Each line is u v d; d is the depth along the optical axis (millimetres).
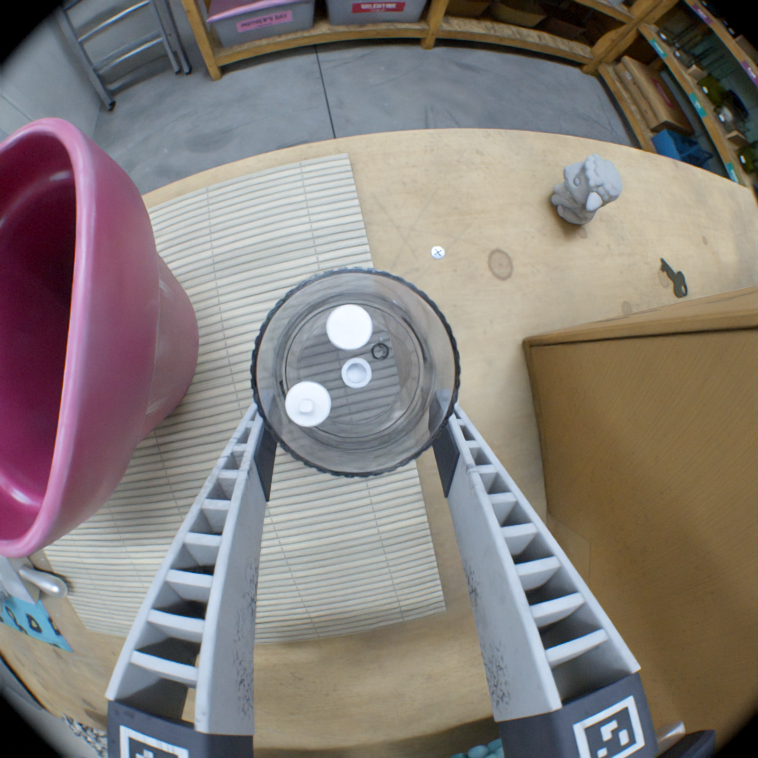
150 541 173
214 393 176
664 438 99
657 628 96
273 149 1002
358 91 1024
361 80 1022
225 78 955
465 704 210
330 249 180
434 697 205
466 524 83
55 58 383
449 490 99
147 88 904
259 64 968
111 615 168
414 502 191
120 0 381
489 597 65
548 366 175
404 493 190
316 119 1013
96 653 169
